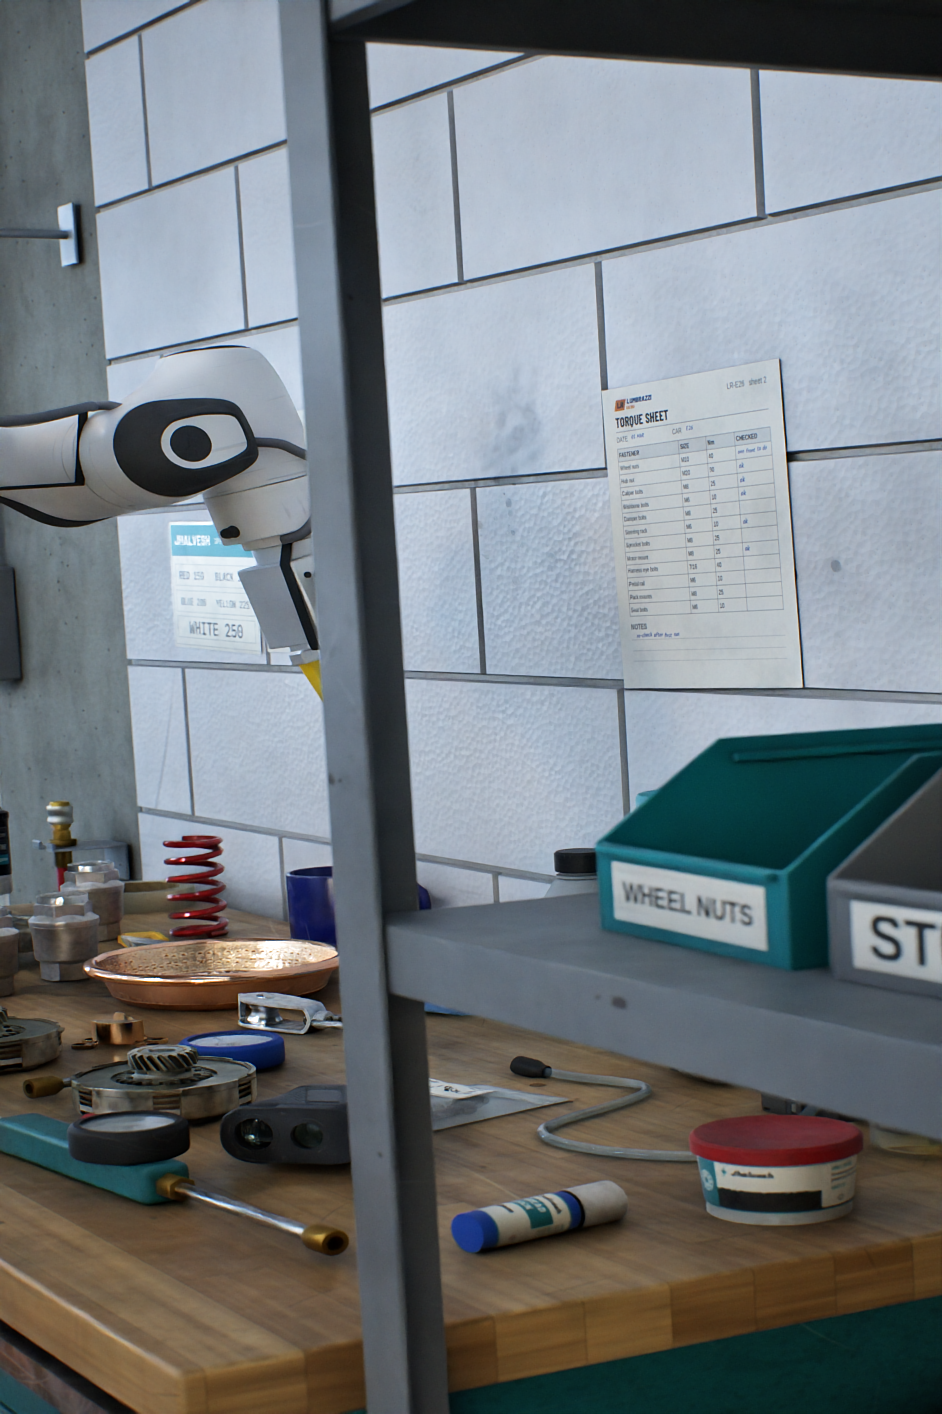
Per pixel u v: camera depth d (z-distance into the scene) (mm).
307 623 1909
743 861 1027
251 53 2376
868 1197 1338
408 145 2142
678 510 1855
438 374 2136
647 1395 1208
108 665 2835
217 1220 1335
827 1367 1256
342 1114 1424
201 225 2504
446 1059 1746
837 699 1723
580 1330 1172
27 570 3022
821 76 1672
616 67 1871
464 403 2104
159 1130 1381
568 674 2007
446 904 2213
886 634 1670
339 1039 1832
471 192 2063
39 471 1870
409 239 2156
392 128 2163
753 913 905
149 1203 1368
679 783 1013
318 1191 1389
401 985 1028
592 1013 906
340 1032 1859
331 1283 1211
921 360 1614
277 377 1901
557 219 1958
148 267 2623
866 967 854
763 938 901
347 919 1054
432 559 2175
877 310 1646
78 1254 1277
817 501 1718
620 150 1877
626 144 1870
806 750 1031
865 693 1706
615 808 1968
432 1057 1754
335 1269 1235
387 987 1039
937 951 824
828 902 868
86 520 1915
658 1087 1631
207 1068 1628
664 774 1906
